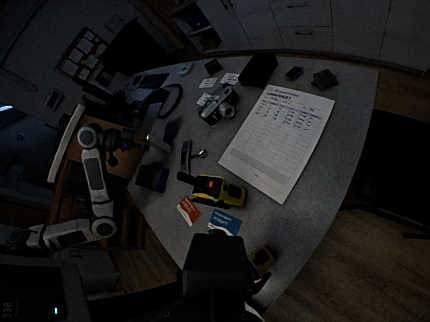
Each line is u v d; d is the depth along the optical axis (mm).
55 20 1284
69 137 430
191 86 684
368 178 405
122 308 420
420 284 304
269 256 259
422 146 292
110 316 359
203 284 58
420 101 530
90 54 1947
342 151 272
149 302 520
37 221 2048
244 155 402
